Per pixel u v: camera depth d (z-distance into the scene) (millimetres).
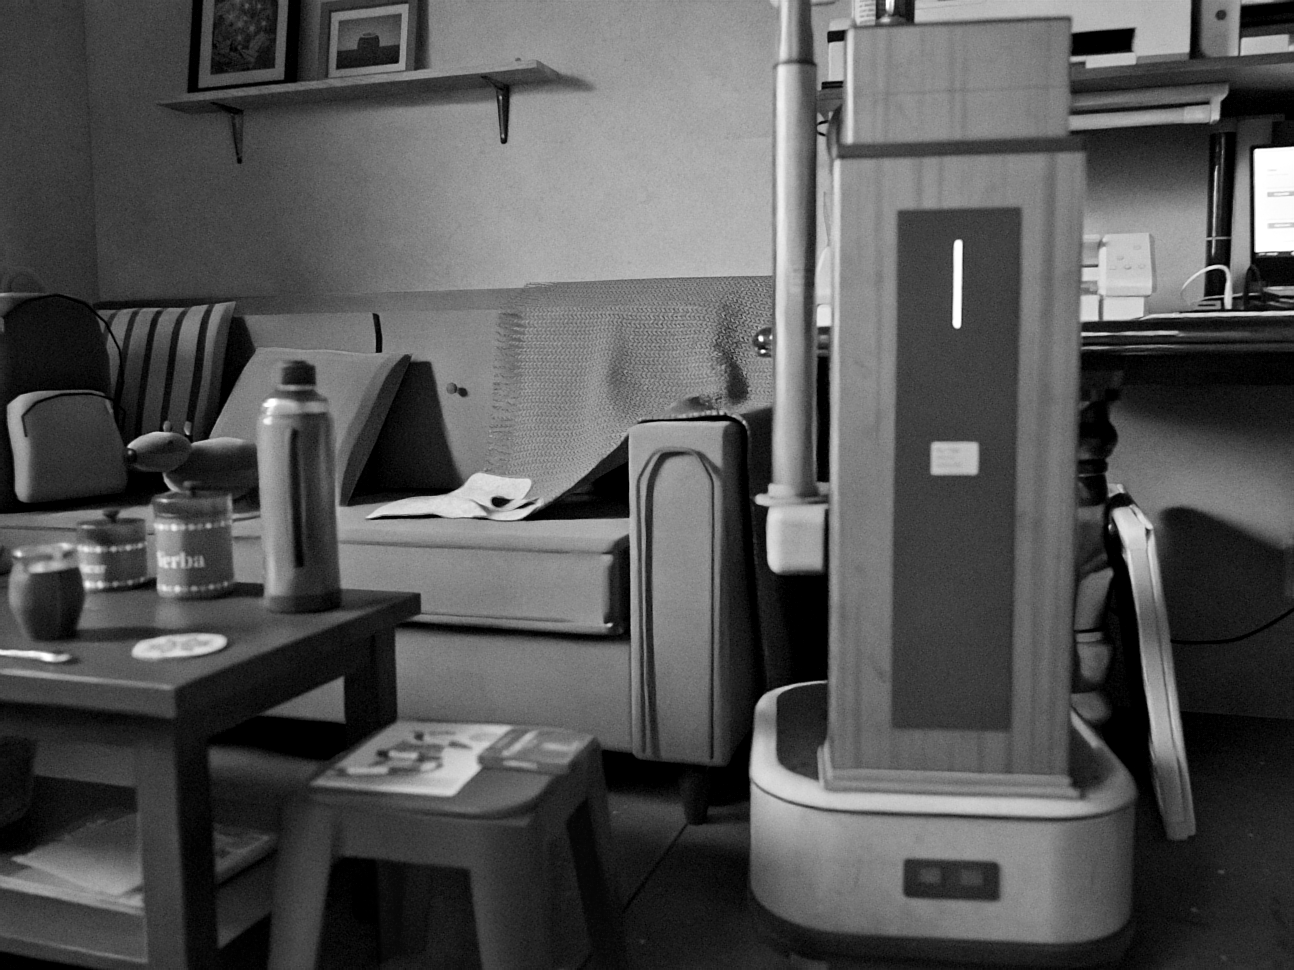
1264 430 2260
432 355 2382
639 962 1394
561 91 2638
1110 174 2300
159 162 2994
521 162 2685
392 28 2728
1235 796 1897
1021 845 1239
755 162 2517
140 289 3052
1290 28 1876
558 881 1614
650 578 1729
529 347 2272
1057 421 1213
